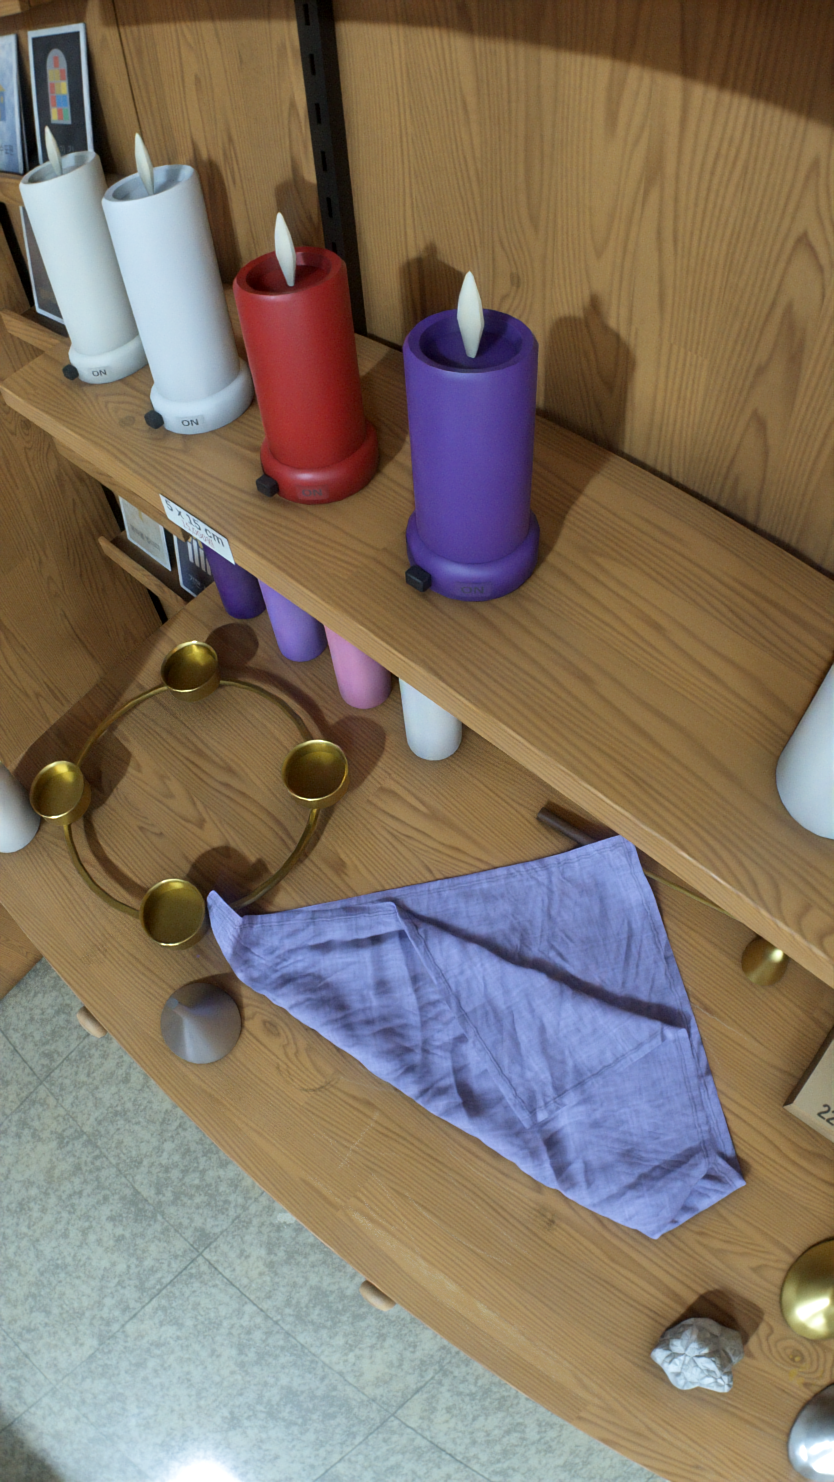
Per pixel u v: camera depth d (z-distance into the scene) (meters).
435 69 0.318
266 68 0.374
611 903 0.695
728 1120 0.596
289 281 0.331
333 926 0.695
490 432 0.302
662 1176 0.566
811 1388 0.466
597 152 0.307
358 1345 1.174
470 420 0.296
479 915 0.695
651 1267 0.540
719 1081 0.614
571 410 0.444
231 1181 1.335
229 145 0.445
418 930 0.681
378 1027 0.646
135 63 0.425
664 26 0.235
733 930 0.678
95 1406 1.084
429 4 0.286
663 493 0.412
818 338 0.306
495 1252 0.555
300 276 0.337
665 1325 0.513
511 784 0.757
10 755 1.207
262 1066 0.638
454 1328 0.524
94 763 0.785
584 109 0.292
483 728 0.359
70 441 0.474
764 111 0.241
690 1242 0.548
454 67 0.311
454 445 0.308
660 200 0.307
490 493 0.329
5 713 1.153
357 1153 0.600
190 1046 0.629
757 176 0.267
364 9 0.306
